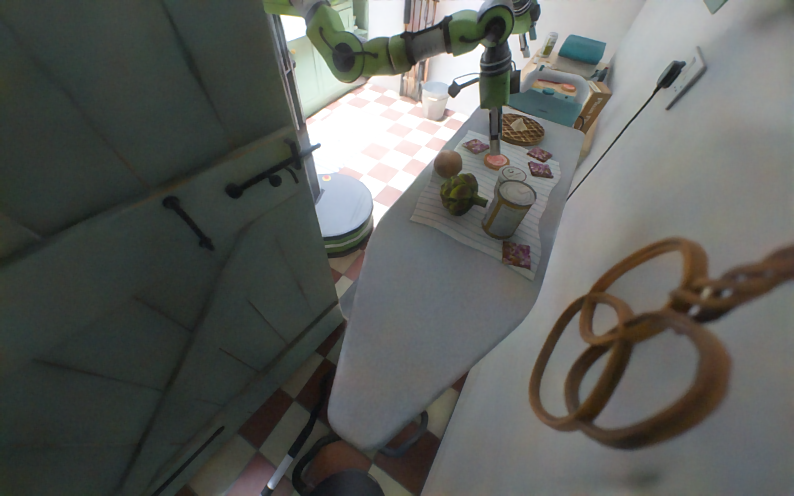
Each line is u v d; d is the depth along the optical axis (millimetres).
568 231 850
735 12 522
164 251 436
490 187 704
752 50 414
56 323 372
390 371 425
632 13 1724
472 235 601
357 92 2886
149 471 728
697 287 211
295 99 1083
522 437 496
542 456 412
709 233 319
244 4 362
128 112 330
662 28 981
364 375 420
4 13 235
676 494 220
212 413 856
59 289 354
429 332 466
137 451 659
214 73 377
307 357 1243
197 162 422
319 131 2390
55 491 546
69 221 341
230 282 589
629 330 253
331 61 592
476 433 743
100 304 403
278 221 603
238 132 447
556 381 479
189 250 470
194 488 973
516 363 713
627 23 1763
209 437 882
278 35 905
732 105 395
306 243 762
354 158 2190
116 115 323
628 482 263
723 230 303
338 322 1316
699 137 434
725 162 352
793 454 171
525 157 793
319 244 817
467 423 871
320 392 1154
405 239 586
